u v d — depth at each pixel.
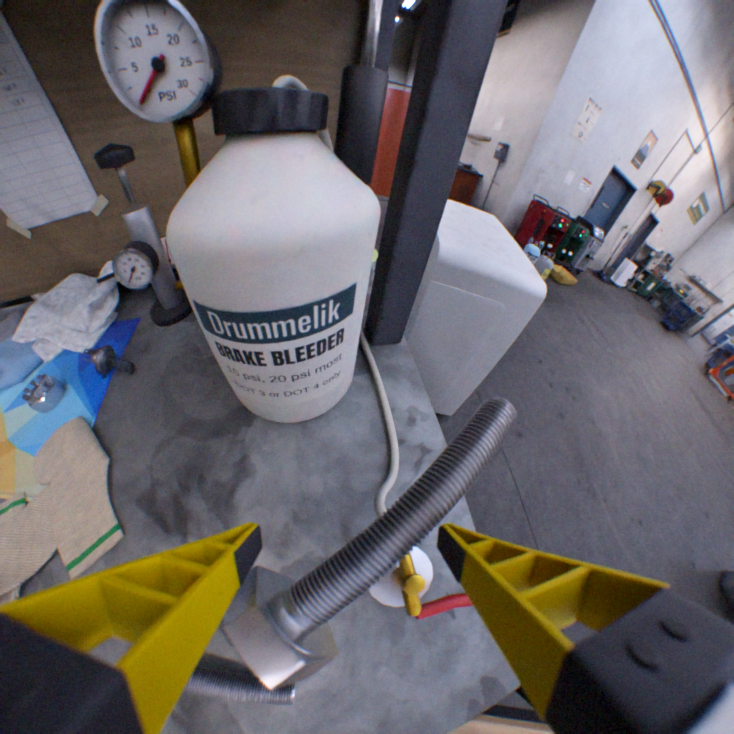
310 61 0.178
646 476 1.146
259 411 0.210
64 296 0.246
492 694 0.092
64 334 0.226
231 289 0.101
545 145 2.054
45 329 0.216
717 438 1.567
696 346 4.114
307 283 0.113
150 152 0.205
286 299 0.114
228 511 0.175
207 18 0.107
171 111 0.057
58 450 0.145
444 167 0.144
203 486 0.182
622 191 2.701
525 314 0.678
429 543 0.183
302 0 0.116
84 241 0.251
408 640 0.126
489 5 0.051
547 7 0.991
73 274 0.269
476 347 0.836
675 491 1.063
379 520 0.074
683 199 2.600
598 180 2.442
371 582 0.059
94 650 0.068
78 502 0.126
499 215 3.190
